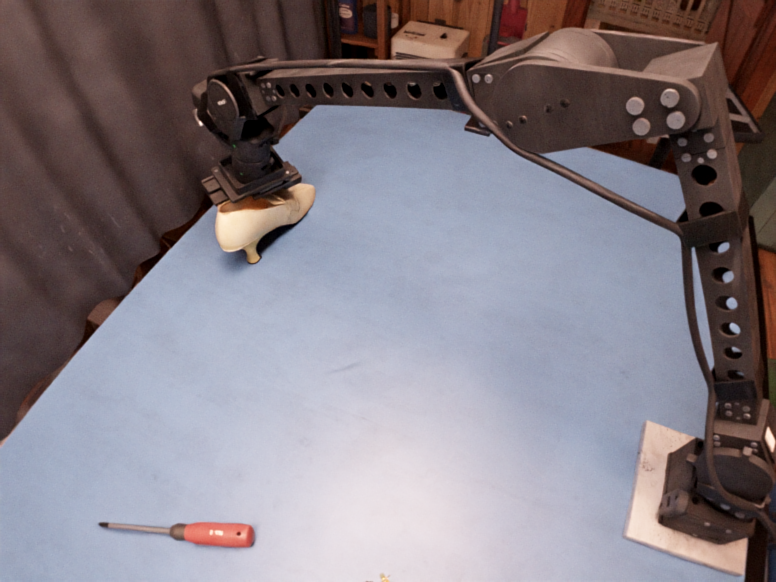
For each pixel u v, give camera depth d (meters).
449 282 0.730
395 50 2.084
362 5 2.288
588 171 0.911
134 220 0.693
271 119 0.939
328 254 0.765
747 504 0.371
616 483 0.536
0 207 0.491
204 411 0.593
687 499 0.447
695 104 0.215
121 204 0.660
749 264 0.294
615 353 0.651
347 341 0.663
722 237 0.274
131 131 0.633
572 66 0.248
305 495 0.530
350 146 0.953
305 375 0.629
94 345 0.652
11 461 0.534
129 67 0.584
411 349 0.655
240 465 0.550
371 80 0.383
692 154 0.257
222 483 0.536
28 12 0.421
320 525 0.509
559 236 0.795
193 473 0.542
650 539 0.480
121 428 0.574
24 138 0.470
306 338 0.665
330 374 0.630
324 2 2.118
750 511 0.383
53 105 0.501
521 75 0.269
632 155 2.369
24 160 0.480
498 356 0.649
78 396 0.599
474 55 2.288
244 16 0.751
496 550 0.492
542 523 0.510
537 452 0.563
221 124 0.546
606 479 0.539
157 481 0.533
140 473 0.538
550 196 0.860
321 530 0.506
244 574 0.473
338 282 0.729
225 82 0.498
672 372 0.630
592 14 2.762
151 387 0.612
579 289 0.723
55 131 0.521
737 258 0.279
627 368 0.635
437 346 0.659
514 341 0.664
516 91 0.279
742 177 1.947
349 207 0.836
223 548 0.489
